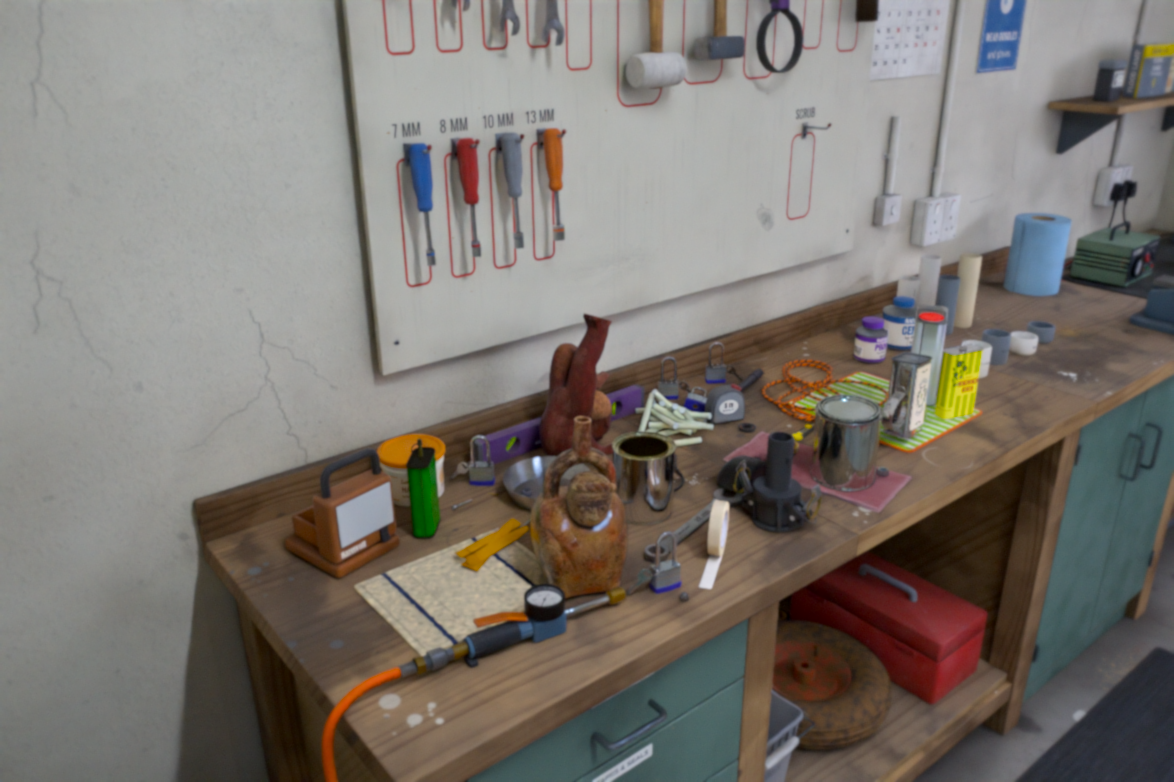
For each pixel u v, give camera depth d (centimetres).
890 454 172.5
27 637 135.6
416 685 115.9
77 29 117.4
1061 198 297.2
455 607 129.9
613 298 183.8
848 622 228.0
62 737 143.3
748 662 145.6
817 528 149.0
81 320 127.6
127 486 138.2
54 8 115.3
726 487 158.3
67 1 115.9
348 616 128.9
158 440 139.1
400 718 110.7
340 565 136.6
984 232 273.2
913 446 174.5
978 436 179.2
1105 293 262.1
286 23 133.0
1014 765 221.6
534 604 122.8
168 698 152.6
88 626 140.7
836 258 231.6
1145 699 241.3
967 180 259.0
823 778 195.0
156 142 127.0
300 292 146.2
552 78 159.8
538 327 174.0
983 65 246.5
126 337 132.0
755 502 148.6
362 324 154.7
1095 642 263.0
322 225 145.3
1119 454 222.6
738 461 160.5
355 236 149.3
